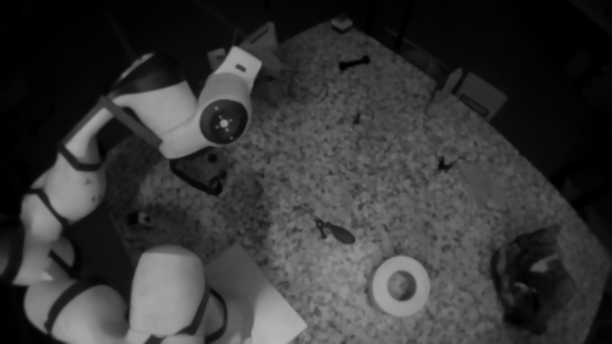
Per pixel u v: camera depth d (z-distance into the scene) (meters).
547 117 1.975
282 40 2.319
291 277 0.676
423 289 0.607
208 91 0.364
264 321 0.614
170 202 0.769
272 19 2.494
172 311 0.290
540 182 0.796
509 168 0.822
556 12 2.298
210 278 0.660
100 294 0.312
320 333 0.611
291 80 0.991
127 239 0.712
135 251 0.697
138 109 0.344
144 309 0.281
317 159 0.835
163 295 0.293
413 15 2.597
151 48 2.348
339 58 1.052
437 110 0.880
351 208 0.762
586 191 1.619
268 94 0.905
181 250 0.346
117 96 0.325
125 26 2.613
